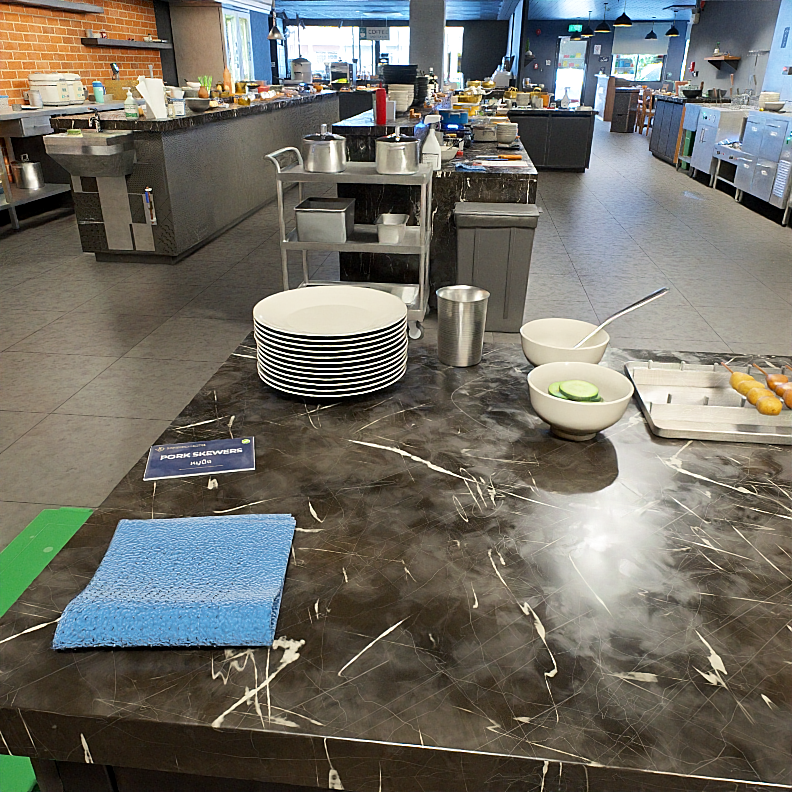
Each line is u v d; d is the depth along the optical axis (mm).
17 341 3490
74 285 4375
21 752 474
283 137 7256
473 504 669
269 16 19503
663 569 586
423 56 7252
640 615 536
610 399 813
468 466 733
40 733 463
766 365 992
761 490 697
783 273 4793
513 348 1042
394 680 477
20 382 3045
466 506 666
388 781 447
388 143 3228
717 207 7052
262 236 5683
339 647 503
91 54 7726
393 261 3902
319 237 3397
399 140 3228
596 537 624
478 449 766
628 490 694
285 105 7162
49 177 6545
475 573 578
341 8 16425
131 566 568
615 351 1035
